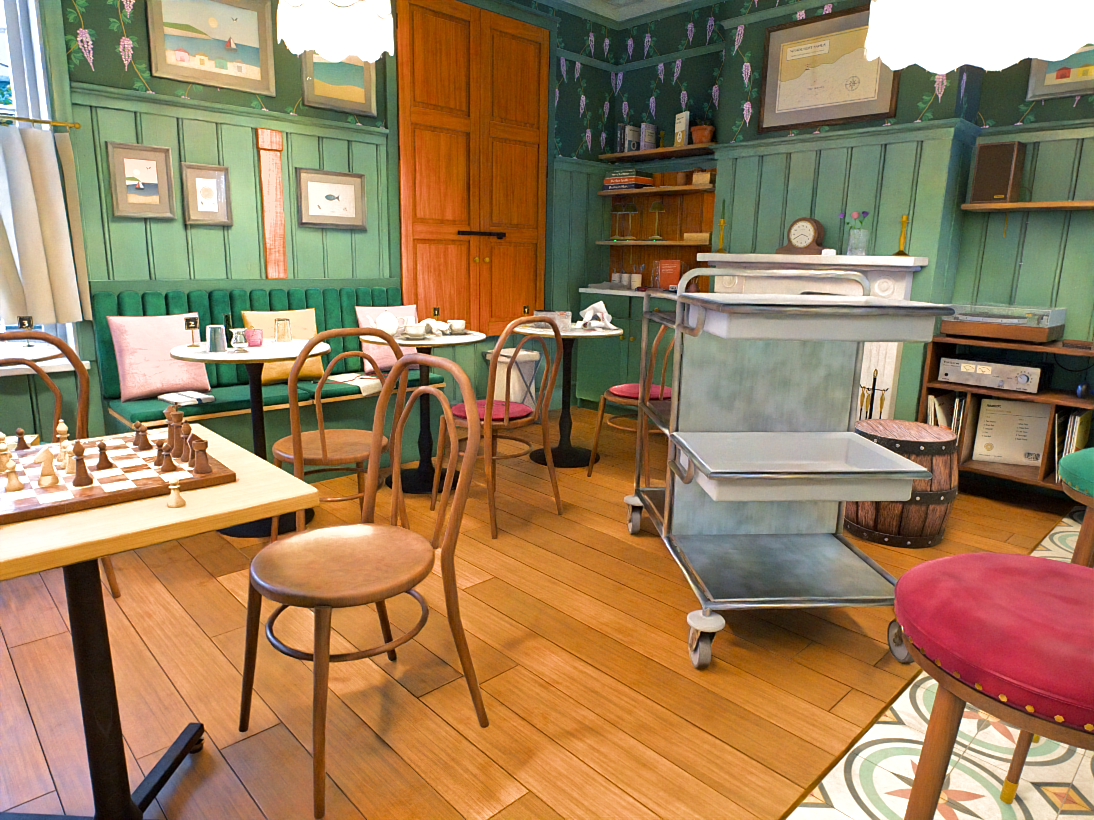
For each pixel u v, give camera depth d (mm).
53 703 1748
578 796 1488
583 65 4899
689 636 2020
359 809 1440
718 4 4477
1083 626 724
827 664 1996
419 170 4113
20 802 1432
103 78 3006
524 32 4461
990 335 3252
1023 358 3528
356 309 3849
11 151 2694
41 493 1060
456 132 4254
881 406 3518
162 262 3288
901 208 3528
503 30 4348
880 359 3630
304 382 3601
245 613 2211
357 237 3948
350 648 2028
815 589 1992
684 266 4932
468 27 4187
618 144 4971
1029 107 3370
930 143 3393
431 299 4323
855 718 1761
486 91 4338
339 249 3886
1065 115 3273
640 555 2706
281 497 1115
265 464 1283
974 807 1475
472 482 3531
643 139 4809
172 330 3156
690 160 4748
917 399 3613
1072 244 3320
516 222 4685
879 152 3569
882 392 3498
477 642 2074
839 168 3725
